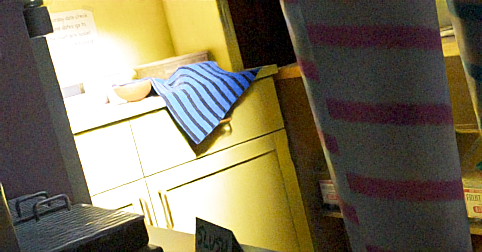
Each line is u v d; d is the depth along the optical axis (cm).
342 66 14.1
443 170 14.5
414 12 13.9
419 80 14.1
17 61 107.8
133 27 256.9
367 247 15.1
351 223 15.4
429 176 14.4
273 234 228.1
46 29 74.5
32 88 109.0
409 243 14.6
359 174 14.6
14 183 107.0
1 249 61.8
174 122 207.7
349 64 14.0
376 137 14.2
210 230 65.8
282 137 230.5
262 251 72.2
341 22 13.8
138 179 202.8
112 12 252.4
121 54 253.9
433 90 14.3
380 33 13.8
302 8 14.3
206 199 214.0
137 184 200.2
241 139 221.3
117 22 253.4
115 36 252.8
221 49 240.4
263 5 293.3
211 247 65.6
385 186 14.4
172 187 206.6
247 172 222.9
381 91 14.0
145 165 201.9
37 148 109.1
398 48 13.9
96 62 248.3
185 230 209.5
